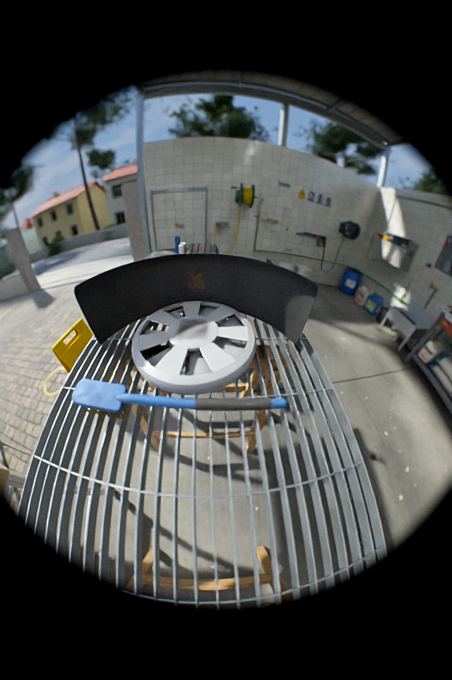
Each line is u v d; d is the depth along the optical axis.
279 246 2.603
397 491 0.500
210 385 0.363
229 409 0.321
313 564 0.102
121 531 0.145
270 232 2.431
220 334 0.471
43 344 1.408
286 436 0.322
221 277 0.575
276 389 0.404
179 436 0.310
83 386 0.283
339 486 0.224
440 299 1.110
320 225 2.282
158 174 1.660
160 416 1.020
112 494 0.201
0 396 0.775
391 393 1.135
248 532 0.515
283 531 0.503
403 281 1.721
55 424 0.263
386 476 0.611
